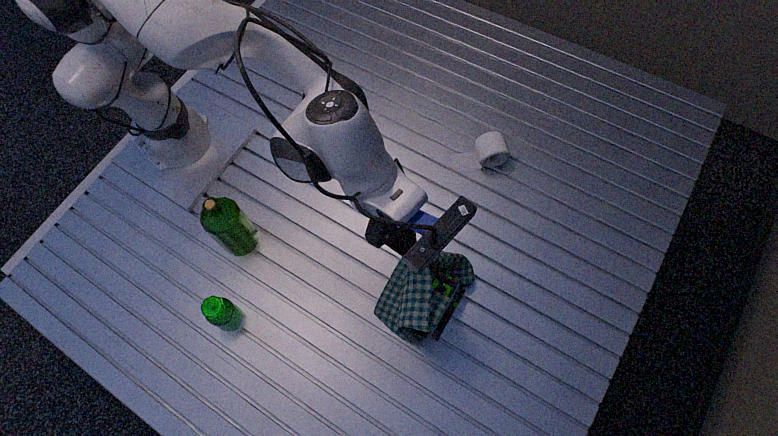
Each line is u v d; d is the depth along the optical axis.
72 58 0.902
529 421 0.955
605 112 1.243
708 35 1.757
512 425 0.954
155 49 0.632
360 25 1.429
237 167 1.266
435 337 1.017
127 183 1.255
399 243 0.831
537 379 0.986
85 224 1.213
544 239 1.118
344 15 1.450
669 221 1.107
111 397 1.715
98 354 1.071
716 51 1.788
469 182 1.186
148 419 1.006
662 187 1.152
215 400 1.013
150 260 1.159
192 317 1.092
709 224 1.826
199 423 0.996
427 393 1.002
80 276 1.154
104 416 1.688
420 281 0.869
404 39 1.393
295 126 0.675
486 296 1.066
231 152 1.252
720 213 1.841
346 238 1.147
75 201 1.244
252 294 1.105
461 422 0.963
